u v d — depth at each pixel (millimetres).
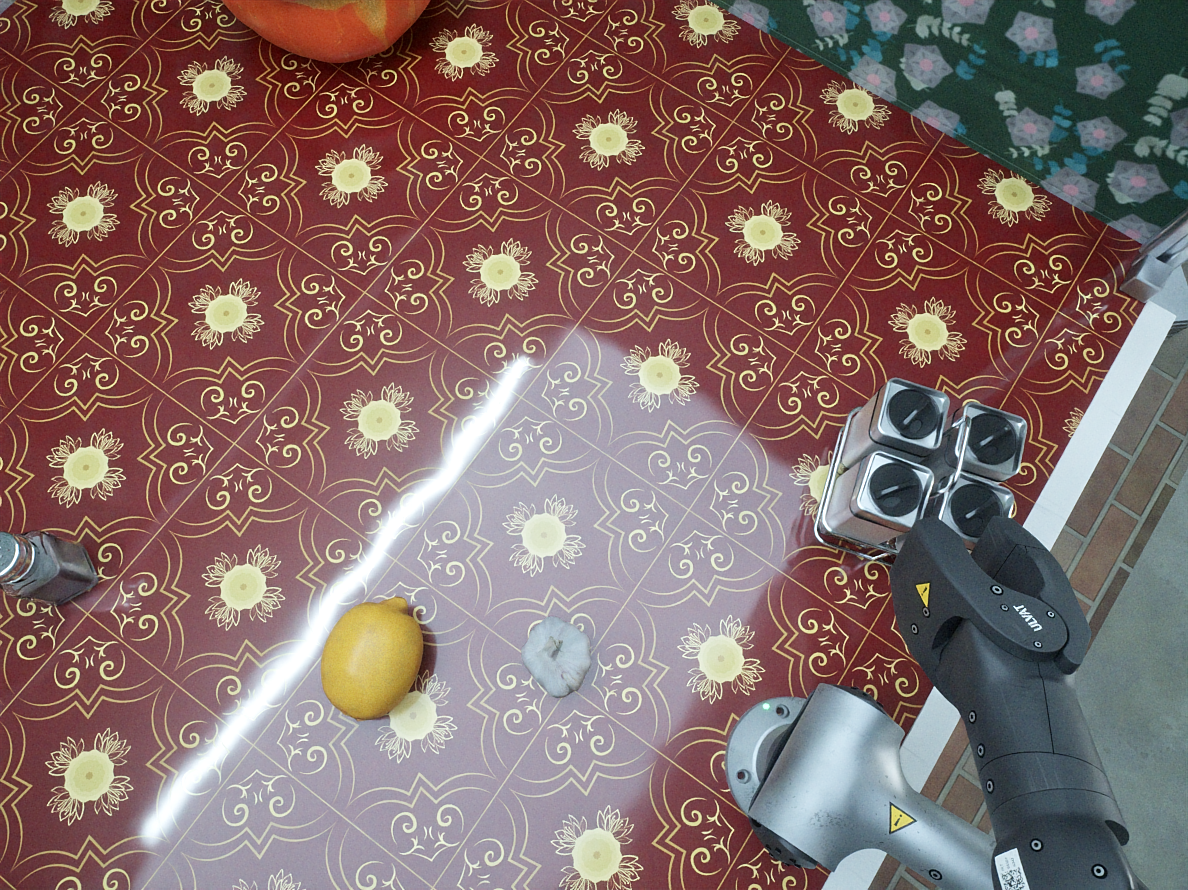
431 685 713
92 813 680
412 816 683
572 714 708
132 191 843
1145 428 1725
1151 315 828
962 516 632
